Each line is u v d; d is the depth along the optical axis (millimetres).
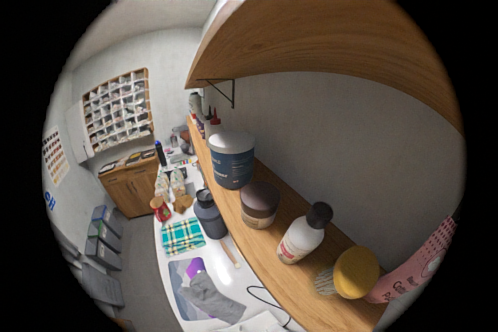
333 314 54
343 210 200
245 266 410
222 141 277
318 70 165
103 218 601
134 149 1126
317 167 245
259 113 379
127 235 919
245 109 447
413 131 64
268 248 186
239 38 83
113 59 386
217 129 398
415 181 67
